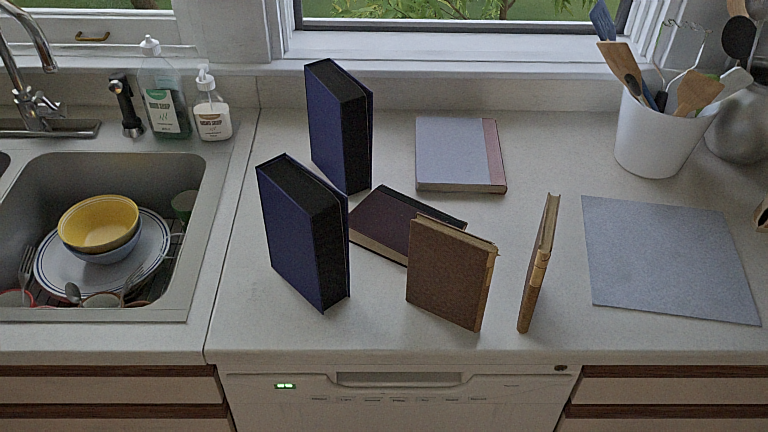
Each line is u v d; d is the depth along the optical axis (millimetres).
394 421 1144
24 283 1103
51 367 992
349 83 1089
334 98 1050
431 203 1191
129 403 1088
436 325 986
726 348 965
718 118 1256
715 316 1006
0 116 1366
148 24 1337
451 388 1048
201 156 1276
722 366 1011
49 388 1044
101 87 1368
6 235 1182
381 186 1181
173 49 1361
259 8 1246
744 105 1209
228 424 1137
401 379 1054
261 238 1115
